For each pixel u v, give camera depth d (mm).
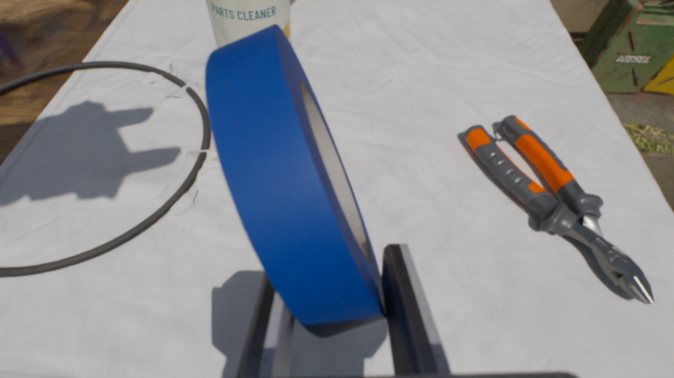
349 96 386
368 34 458
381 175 326
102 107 355
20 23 429
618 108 1724
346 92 390
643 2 1428
